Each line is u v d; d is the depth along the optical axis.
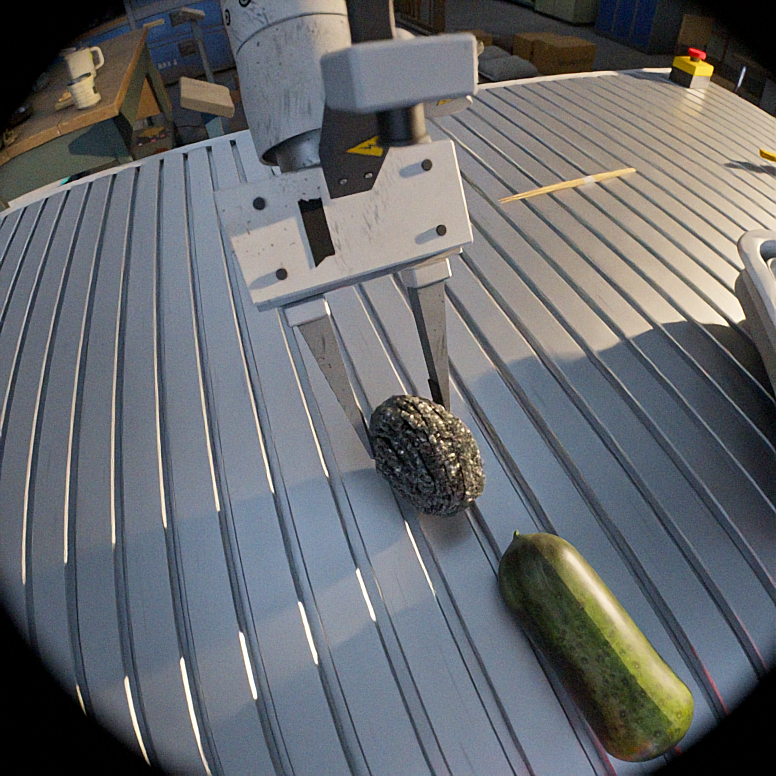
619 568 0.261
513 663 0.232
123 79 1.295
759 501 0.288
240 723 0.213
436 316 0.249
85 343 0.408
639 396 0.342
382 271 0.233
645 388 0.346
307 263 0.205
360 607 0.254
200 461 0.317
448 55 0.100
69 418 0.344
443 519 0.286
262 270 0.199
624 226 0.490
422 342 0.264
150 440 0.329
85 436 0.332
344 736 0.218
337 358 0.235
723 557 0.260
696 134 0.663
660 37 3.854
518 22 4.756
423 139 0.120
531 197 0.529
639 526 0.277
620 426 0.325
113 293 0.444
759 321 0.331
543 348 0.376
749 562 0.264
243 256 0.194
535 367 0.363
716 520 0.275
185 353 0.385
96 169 2.151
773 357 0.309
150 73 2.229
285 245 0.200
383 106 0.102
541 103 0.731
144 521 0.288
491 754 0.203
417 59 0.098
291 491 0.302
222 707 0.218
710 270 0.440
